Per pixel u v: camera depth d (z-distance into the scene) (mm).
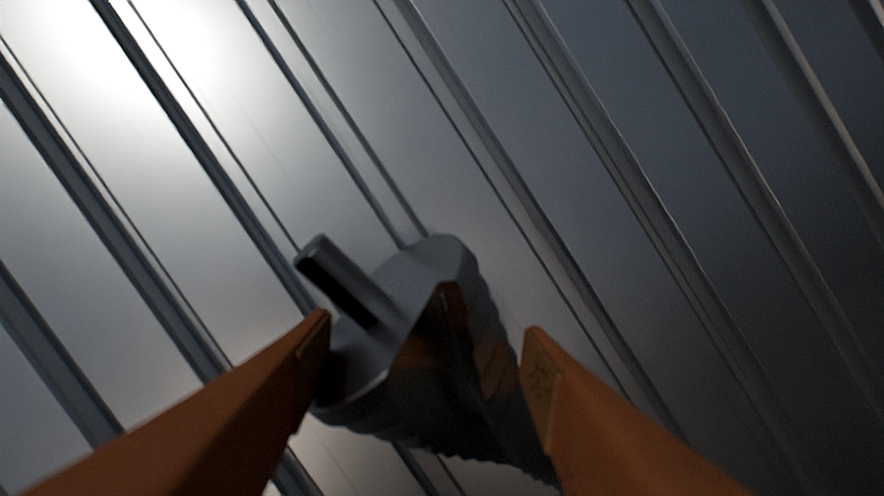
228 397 71
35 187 142
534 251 160
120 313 145
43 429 142
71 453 143
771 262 169
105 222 150
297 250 151
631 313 163
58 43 142
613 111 162
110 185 144
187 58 146
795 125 170
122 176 144
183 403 67
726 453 167
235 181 160
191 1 146
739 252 167
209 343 159
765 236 169
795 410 170
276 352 91
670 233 168
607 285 162
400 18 166
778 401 171
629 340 163
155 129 145
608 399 82
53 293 142
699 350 166
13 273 141
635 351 163
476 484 157
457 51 156
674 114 164
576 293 173
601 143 174
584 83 162
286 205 150
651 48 163
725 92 166
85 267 143
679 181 165
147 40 156
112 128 144
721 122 168
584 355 161
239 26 148
